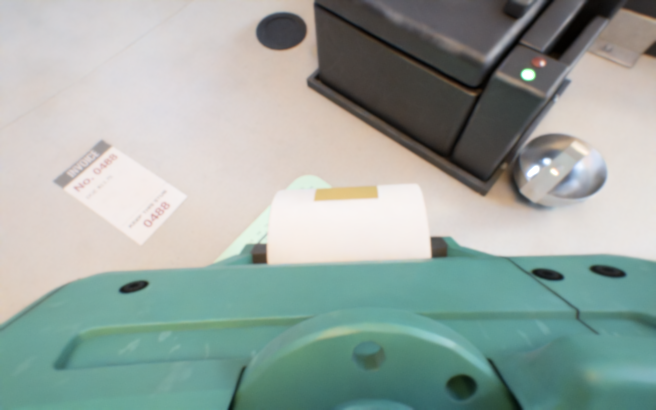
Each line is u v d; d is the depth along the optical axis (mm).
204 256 332
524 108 256
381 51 306
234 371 78
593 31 287
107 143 386
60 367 87
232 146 382
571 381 63
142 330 98
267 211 345
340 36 326
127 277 125
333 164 369
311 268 125
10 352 90
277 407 72
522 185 322
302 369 70
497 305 99
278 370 70
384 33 289
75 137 391
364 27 300
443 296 104
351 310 74
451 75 277
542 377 69
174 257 332
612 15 291
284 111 399
